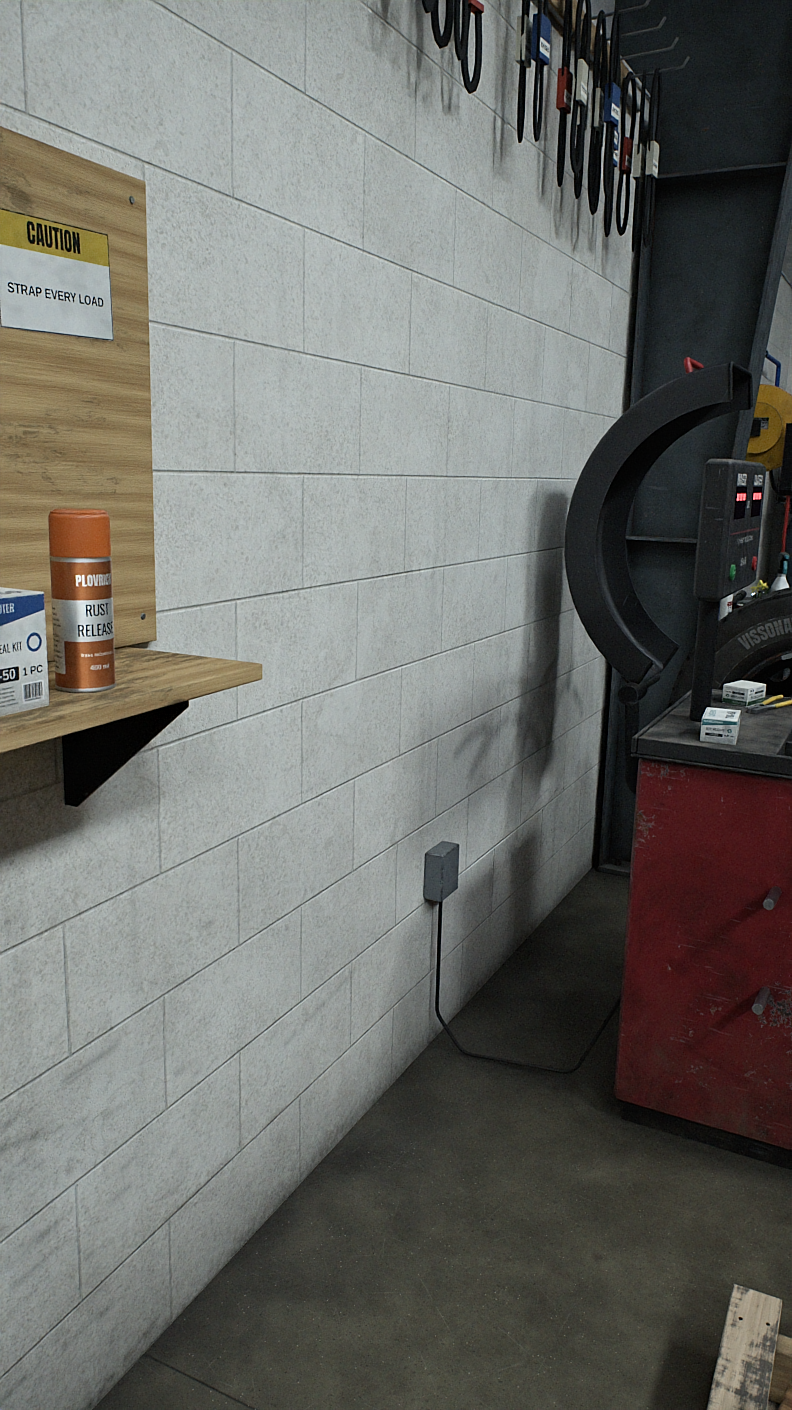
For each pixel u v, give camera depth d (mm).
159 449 1498
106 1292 1614
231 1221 1918
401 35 1967
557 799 3425
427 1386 1672
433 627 2404
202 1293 1849
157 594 1531
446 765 2566
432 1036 2691
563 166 2660
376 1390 1662
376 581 2131
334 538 1962
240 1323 1786
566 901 3595
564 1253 1965
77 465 1341
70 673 1159
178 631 1584
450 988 2765
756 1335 1625
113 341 1372
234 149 1569
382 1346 1746
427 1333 1775
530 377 2767
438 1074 2541
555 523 3085
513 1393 1663
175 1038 1698
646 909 2243
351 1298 1846
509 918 3130
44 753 1367
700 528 2079
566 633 3304
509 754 2962
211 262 1552
